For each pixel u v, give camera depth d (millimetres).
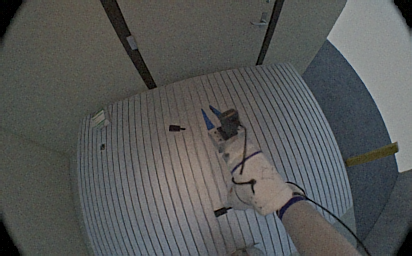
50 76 485
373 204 986
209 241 555
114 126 792
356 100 1733
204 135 760
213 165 701
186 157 718
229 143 354
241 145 327
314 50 1216
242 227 578
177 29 705
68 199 1125
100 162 704
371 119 1575
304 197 308
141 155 723
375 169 1212
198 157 729
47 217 634
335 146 707
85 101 870
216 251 531
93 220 561
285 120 793
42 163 873
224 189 655
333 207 560
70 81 634
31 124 615
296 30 900
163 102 843
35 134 735
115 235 543
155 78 1028
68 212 1016
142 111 825
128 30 578
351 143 1430
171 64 960
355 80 1952
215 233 571
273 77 917
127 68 822
